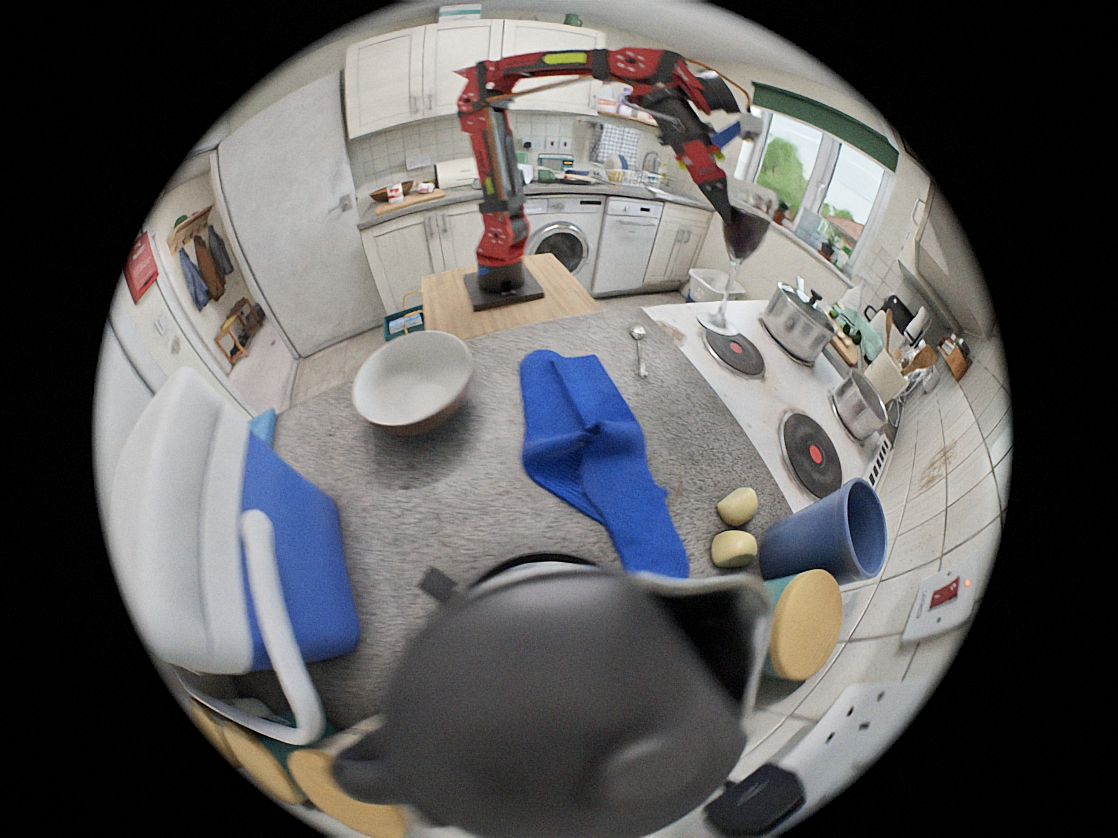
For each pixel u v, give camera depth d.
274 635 0.086
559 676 0.051
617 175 1.260
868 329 0.574
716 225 1.570
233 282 1.447
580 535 0.285
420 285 1.372
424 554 0.262
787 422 0.397
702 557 0.274
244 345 1.623
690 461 0.336
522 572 0.094
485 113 0.214
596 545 0.280
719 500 0.310
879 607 0.109
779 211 1.063
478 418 0.352
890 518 0.212
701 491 0.316
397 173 1.073
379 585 0.238
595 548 0.278
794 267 1.165
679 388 0.399
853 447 0.393
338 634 0.169
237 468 0.118
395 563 0.253
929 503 0.123
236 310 1.453
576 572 0.070
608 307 2.010
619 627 0.059
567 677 0.051
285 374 1.558
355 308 1.590
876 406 0.383
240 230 0.606
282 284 1.109
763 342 0.528
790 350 0.507
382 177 1.046
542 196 1.208
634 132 1.201
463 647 0.055
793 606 0.138
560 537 0.283
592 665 0.053
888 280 0.561
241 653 0.055
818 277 1.032
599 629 0.059
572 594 0.065
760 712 0.122
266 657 0.076
